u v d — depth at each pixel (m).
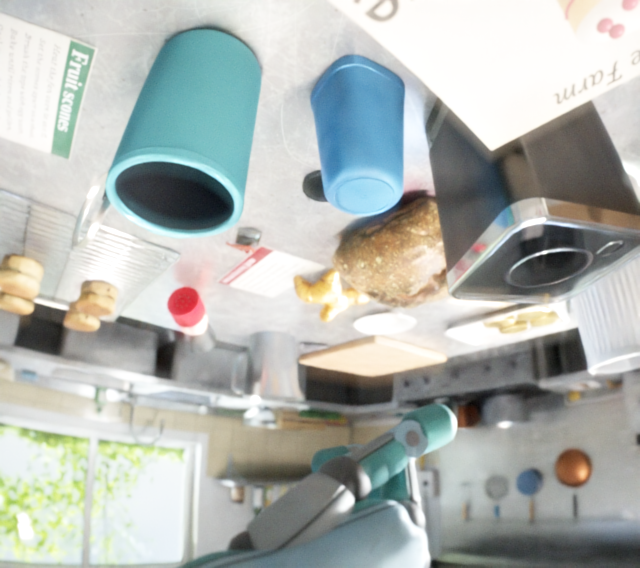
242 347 2.926
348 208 0.252
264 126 0.312
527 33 0.123
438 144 0.270
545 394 2.068
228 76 0.212
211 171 0.186
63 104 0.271
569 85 0.142
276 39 0.235
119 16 0.209
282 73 0.262
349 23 0.223
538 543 1.955
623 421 1.835
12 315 1.867
